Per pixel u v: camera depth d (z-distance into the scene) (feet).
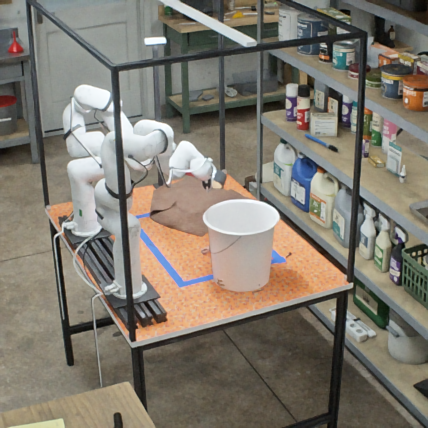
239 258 10.295
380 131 13.886
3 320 15.122
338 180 14.599
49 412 8.590
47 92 22.838
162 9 22.734
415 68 12.710
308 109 14.517
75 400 8.769
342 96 14.828
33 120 20.873
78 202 11.394
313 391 13.263
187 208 12.579
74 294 15.897
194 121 23.787
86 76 23.155
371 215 13.197
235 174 20.587
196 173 10.401
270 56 24.749
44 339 14.602
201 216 12.318
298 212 15.034
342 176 13.141
